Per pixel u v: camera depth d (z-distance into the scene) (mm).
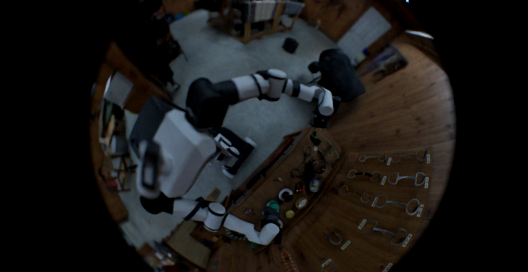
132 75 324
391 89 637
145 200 107
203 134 280
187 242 507
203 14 1846
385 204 198
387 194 240
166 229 716
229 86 282
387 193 244
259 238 310
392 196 204
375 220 197
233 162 861
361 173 471
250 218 583
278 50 2018
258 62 1831
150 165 101
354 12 1265
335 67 1053
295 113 1797
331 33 2664
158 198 152
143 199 102
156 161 104
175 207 198
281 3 1168
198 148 233
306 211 622
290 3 1224
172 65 1389
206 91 235
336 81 1115
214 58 1643
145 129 160
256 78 338
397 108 476
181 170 202
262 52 1907
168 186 174
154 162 101
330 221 410
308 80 2020
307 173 739
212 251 630
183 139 212
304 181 723
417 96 244
